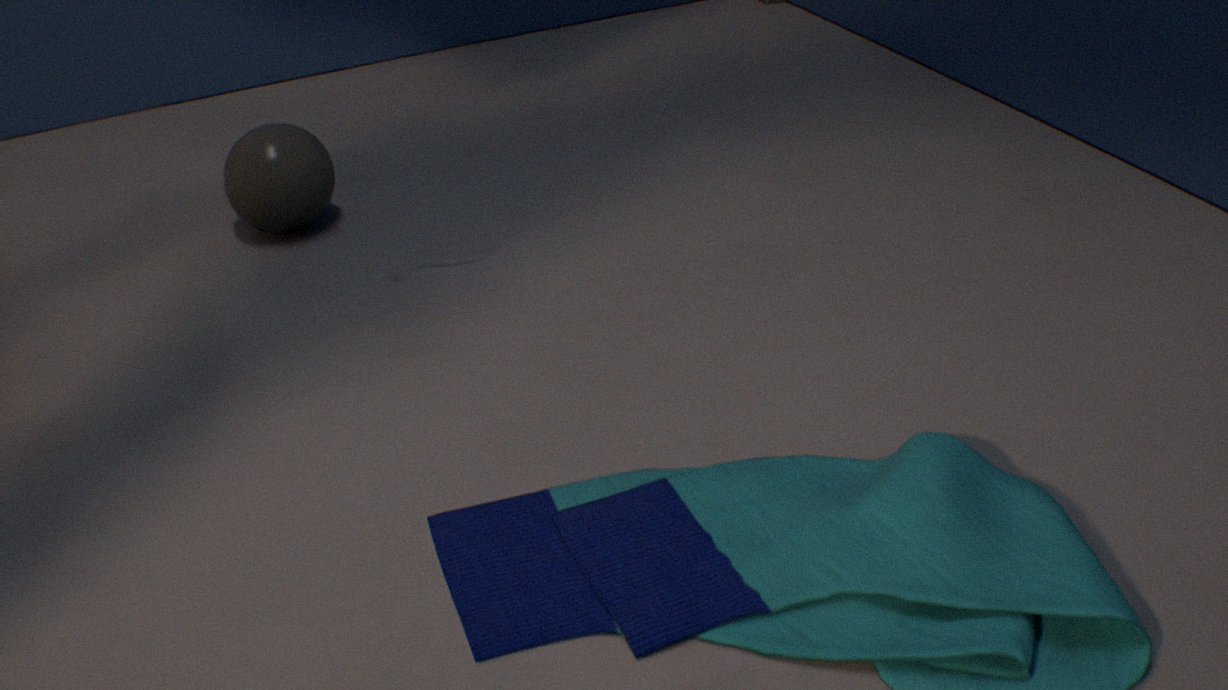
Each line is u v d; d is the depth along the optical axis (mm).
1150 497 487
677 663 429
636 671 427
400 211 738
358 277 673
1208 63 671
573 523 486
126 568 484
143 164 821
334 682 429
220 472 533
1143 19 704
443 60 957
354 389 582
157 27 886
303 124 863
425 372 591
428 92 901
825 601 438
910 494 457
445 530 490
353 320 635
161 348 622
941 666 416
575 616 446
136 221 748
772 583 450
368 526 498
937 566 434
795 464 512
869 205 712
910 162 758
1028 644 411
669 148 794
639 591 452
